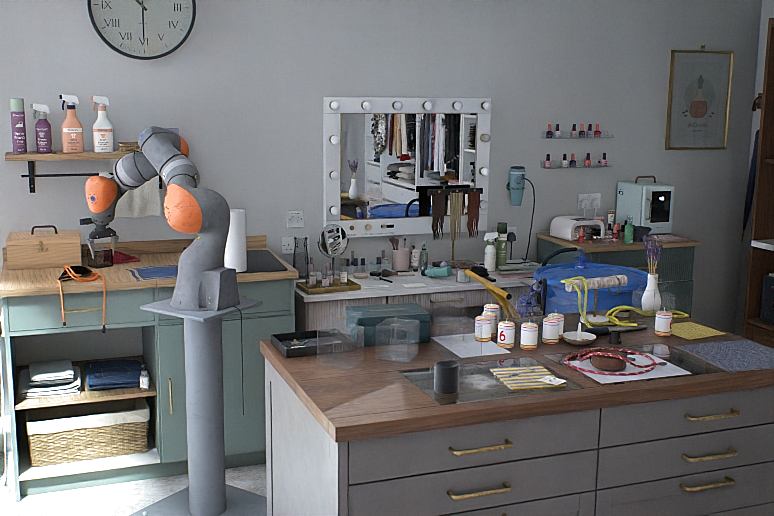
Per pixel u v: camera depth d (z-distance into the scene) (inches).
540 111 197.31
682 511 105.03
